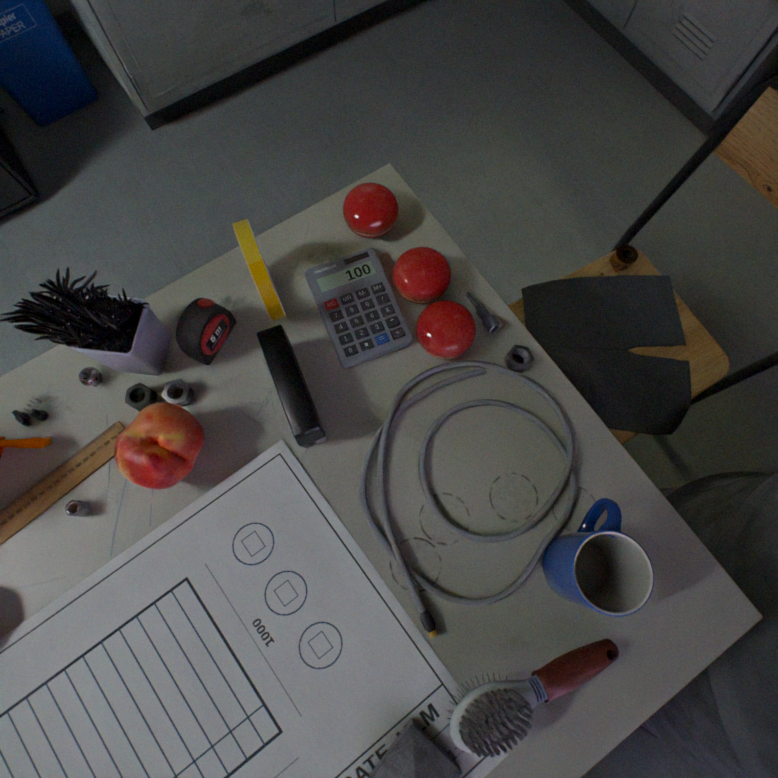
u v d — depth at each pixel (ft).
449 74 5.593
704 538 2.645
